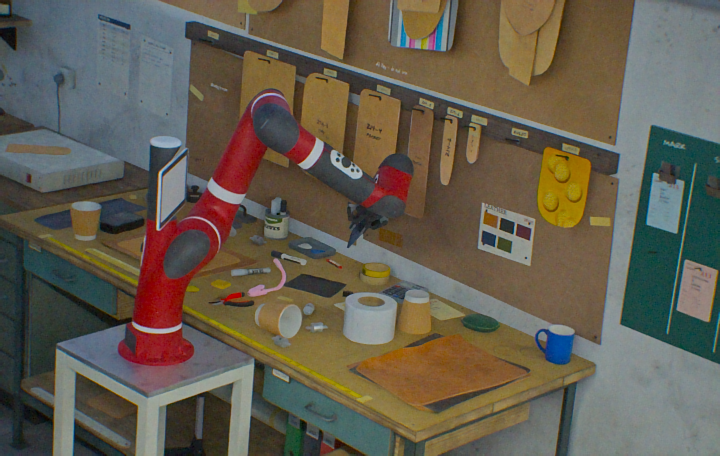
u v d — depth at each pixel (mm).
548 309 4618
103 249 5059
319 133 5134
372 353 4427
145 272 4111
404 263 5035
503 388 4274
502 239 4696
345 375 4265
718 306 4177
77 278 5067
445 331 4633
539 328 4665
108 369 4085
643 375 4415
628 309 4394
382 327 4479
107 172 5738
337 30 4989
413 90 4855
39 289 5538
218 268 4973
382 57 4936
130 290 4795
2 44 6549
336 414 4247
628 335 4428
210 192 4217
